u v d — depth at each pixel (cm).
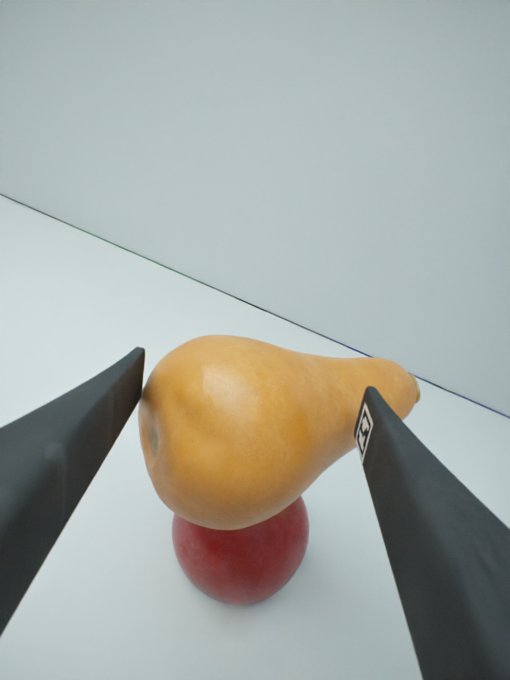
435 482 11.3
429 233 34.1
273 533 22.4
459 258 34.2
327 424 16.5
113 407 13.5
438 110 29.7
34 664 22.7
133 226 45.9
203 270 45.2
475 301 35.4
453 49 27.8
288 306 43.2
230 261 43.2
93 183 45.1
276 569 22.5
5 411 32.3
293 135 34.5
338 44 30.1
